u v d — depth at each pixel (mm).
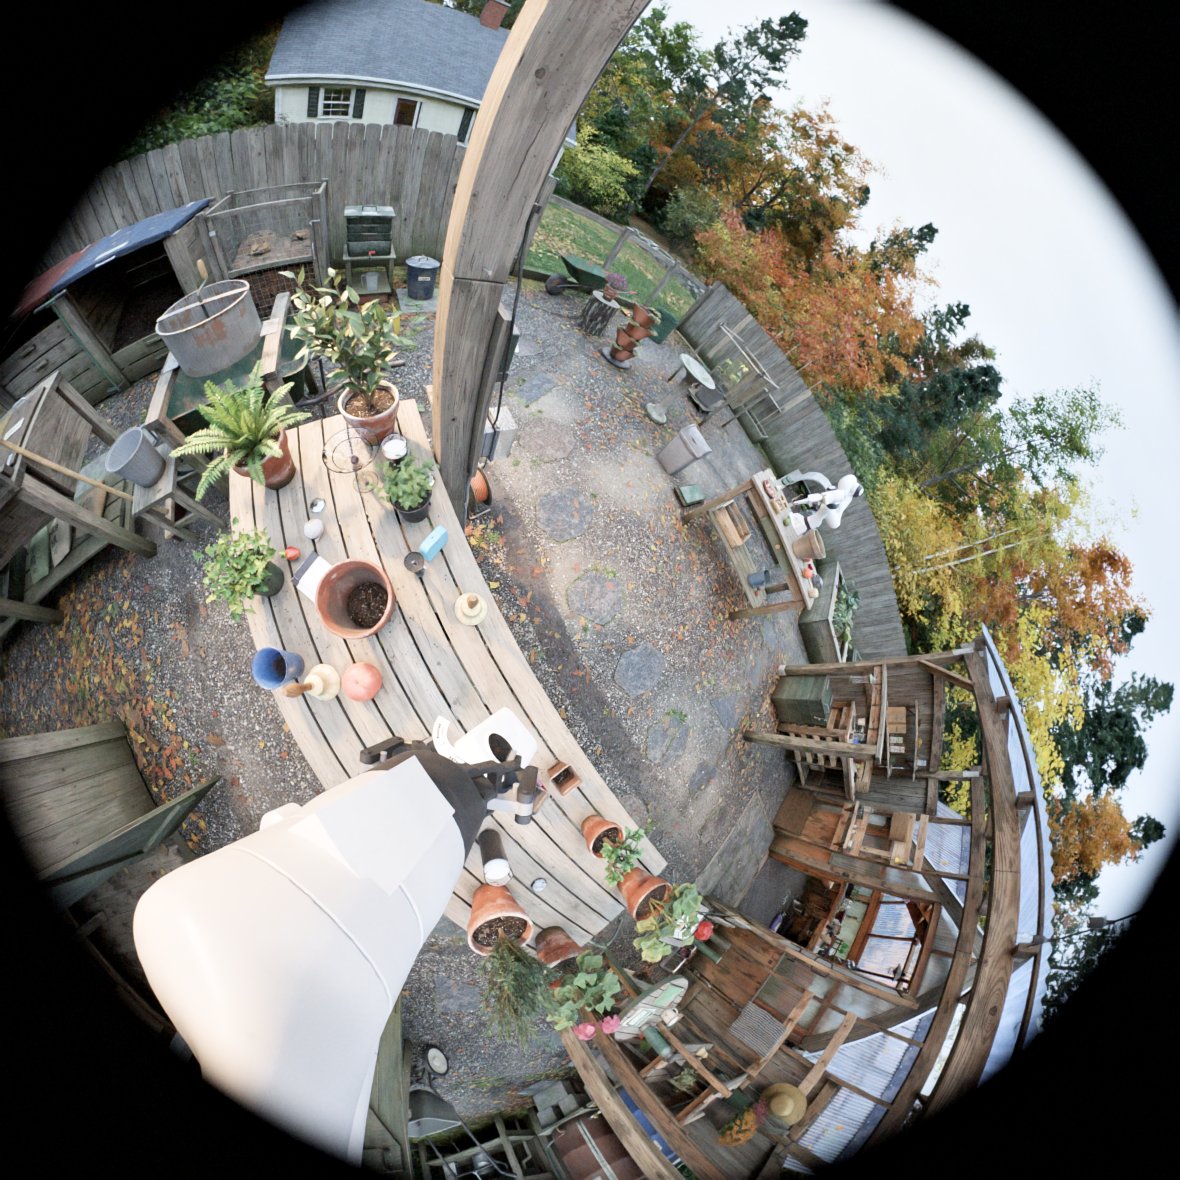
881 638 3871
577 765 617
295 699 337
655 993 423
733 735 2055
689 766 1732
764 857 1905
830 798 2008
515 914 304
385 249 991
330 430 487
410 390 1386
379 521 530
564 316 2558
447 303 263
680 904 377
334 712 378
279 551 381
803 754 2459
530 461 1735
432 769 106
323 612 340
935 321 7178
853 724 1903
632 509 2104
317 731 344
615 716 1554
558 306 2588
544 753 587
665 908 392
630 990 569
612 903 503
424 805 75
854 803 1735
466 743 209
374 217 687
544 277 2584
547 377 2052
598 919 463
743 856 1756
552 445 1863
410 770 85
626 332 2339
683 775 1679
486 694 565
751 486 1782
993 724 519
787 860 1742
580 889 486
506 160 96
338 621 373
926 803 1088
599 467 2046
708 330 4233
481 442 609
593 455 2056
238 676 589
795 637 3215
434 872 54
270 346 426
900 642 3529
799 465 4251
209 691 468
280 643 347
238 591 256
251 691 612
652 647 1835
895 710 1601
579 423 2085
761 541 3259
